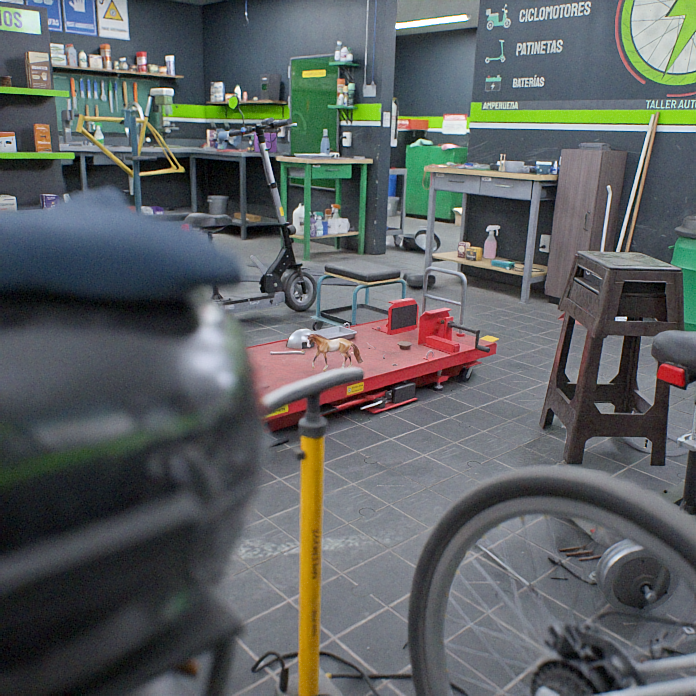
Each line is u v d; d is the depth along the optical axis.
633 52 4.279
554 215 4.531
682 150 4.164
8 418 0.324
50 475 0.333
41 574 0.323
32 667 0.361
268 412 1.039
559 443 2.536
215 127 7.318
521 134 4.976
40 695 0.382
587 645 1.001
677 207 4.245
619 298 2.201
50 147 4.124
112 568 0.349
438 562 1.134
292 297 4.200
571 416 2.376
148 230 0.413
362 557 1.811
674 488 2.050
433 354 2.907
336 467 2.295
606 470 2.340
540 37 4.732
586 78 4.537
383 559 1.806
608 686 0.926
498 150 5.147
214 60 7.768
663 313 2.261
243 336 0.473
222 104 7.704
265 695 1.357
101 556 0.343
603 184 4.315
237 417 0.421
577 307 2.394
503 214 5.214
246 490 0.431
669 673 1.450
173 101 7.814
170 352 0.396
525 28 4.805
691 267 3.818
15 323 0.371
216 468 0.407
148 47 7.478
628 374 2.619
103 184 7.518
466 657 1.475
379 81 5.930
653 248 4.401
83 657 0.385
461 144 9.079
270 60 7.008
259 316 4.131
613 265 2.205
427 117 9.429
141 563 0.360
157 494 0.374
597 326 2.212
